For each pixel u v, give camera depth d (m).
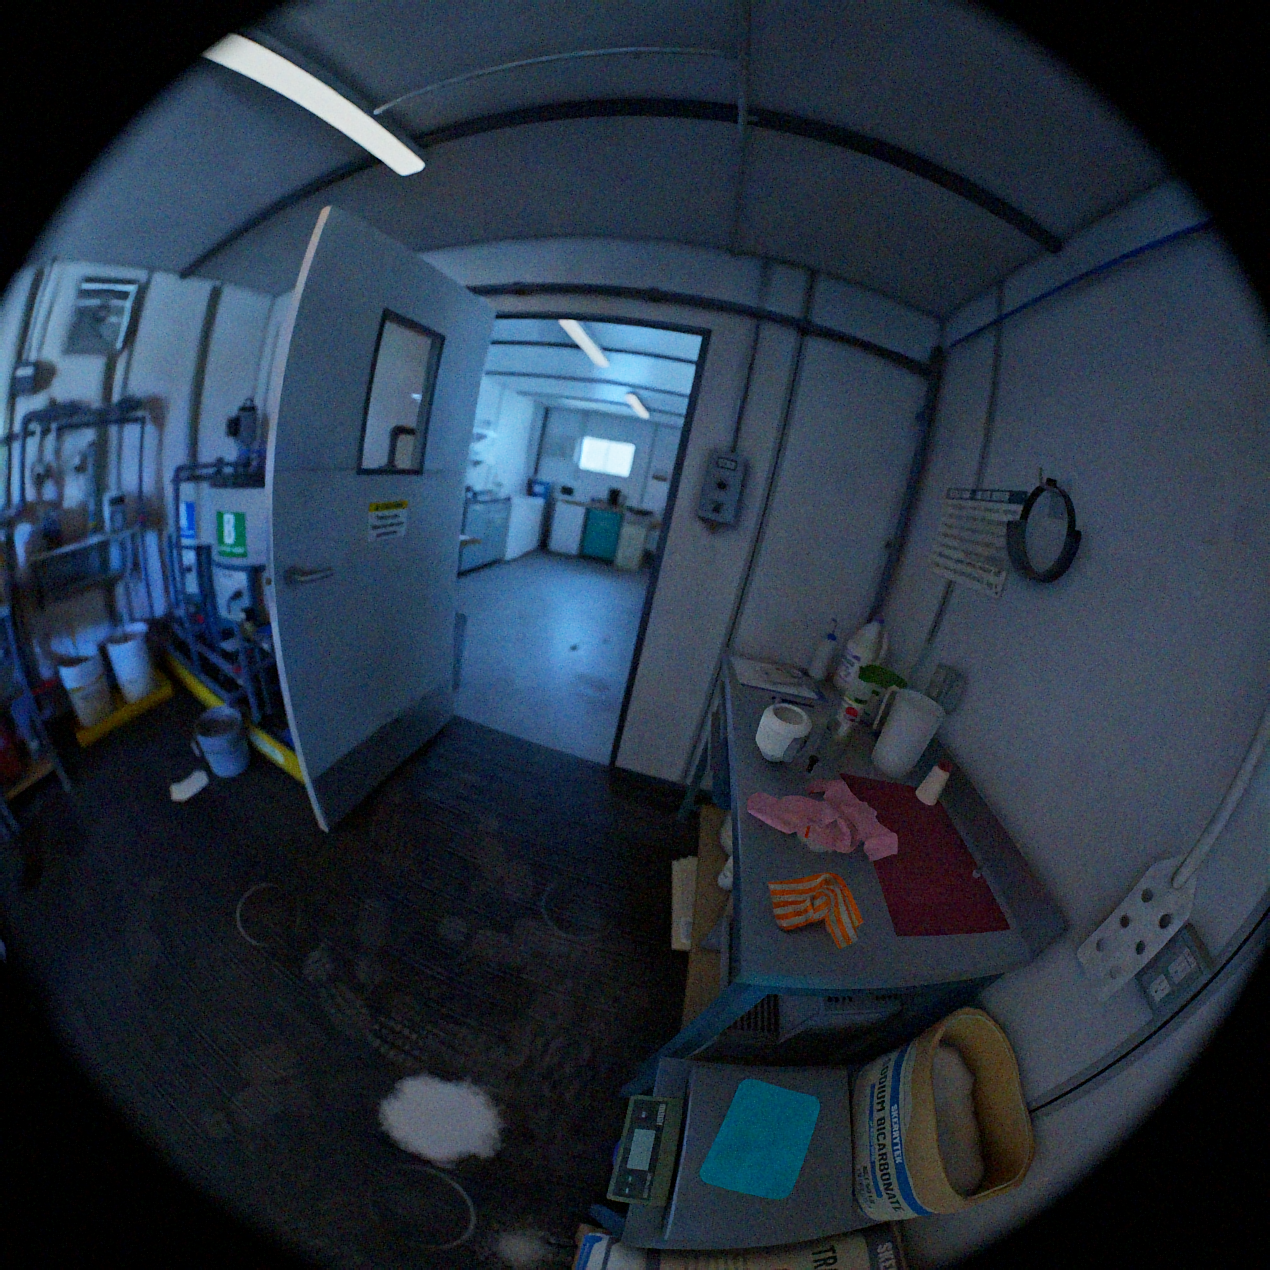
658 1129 0.340
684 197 0.899
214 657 1.399
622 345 2.713
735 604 1.632
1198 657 0.206
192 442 1.374
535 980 0.943
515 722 2.210
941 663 0.953
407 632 1.536
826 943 0.439
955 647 0.961
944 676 0.913
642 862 1.494
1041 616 0.631
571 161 0.756
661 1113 0.370
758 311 1.209
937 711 0.859
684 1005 0.854
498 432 5.221
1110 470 0.415
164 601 1.466
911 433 1.282
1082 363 0.436
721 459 1.414
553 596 4.474
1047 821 0.472
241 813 1.060
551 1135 0.492
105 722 0.881
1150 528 0.321
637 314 1.340
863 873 0.571
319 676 1.087
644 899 1.324
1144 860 0.217
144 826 0.718
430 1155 0.344
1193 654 0.218
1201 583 0.205
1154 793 0.245
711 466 1.432
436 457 1.409
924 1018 0.460
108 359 0.581
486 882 1.244
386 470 1.165
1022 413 0.699
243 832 0.994
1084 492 0.500
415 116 0.448
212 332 1.189
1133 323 0.238
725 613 1.654
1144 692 0.318
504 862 1.349
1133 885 0.218
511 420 5.454
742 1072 0.443
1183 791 0.186
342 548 1.078
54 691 0.646
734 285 1.234
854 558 1.485
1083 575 0.508
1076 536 0.508
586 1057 0.736
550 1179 0.364
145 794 0.828
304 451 0.821
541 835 1.521
